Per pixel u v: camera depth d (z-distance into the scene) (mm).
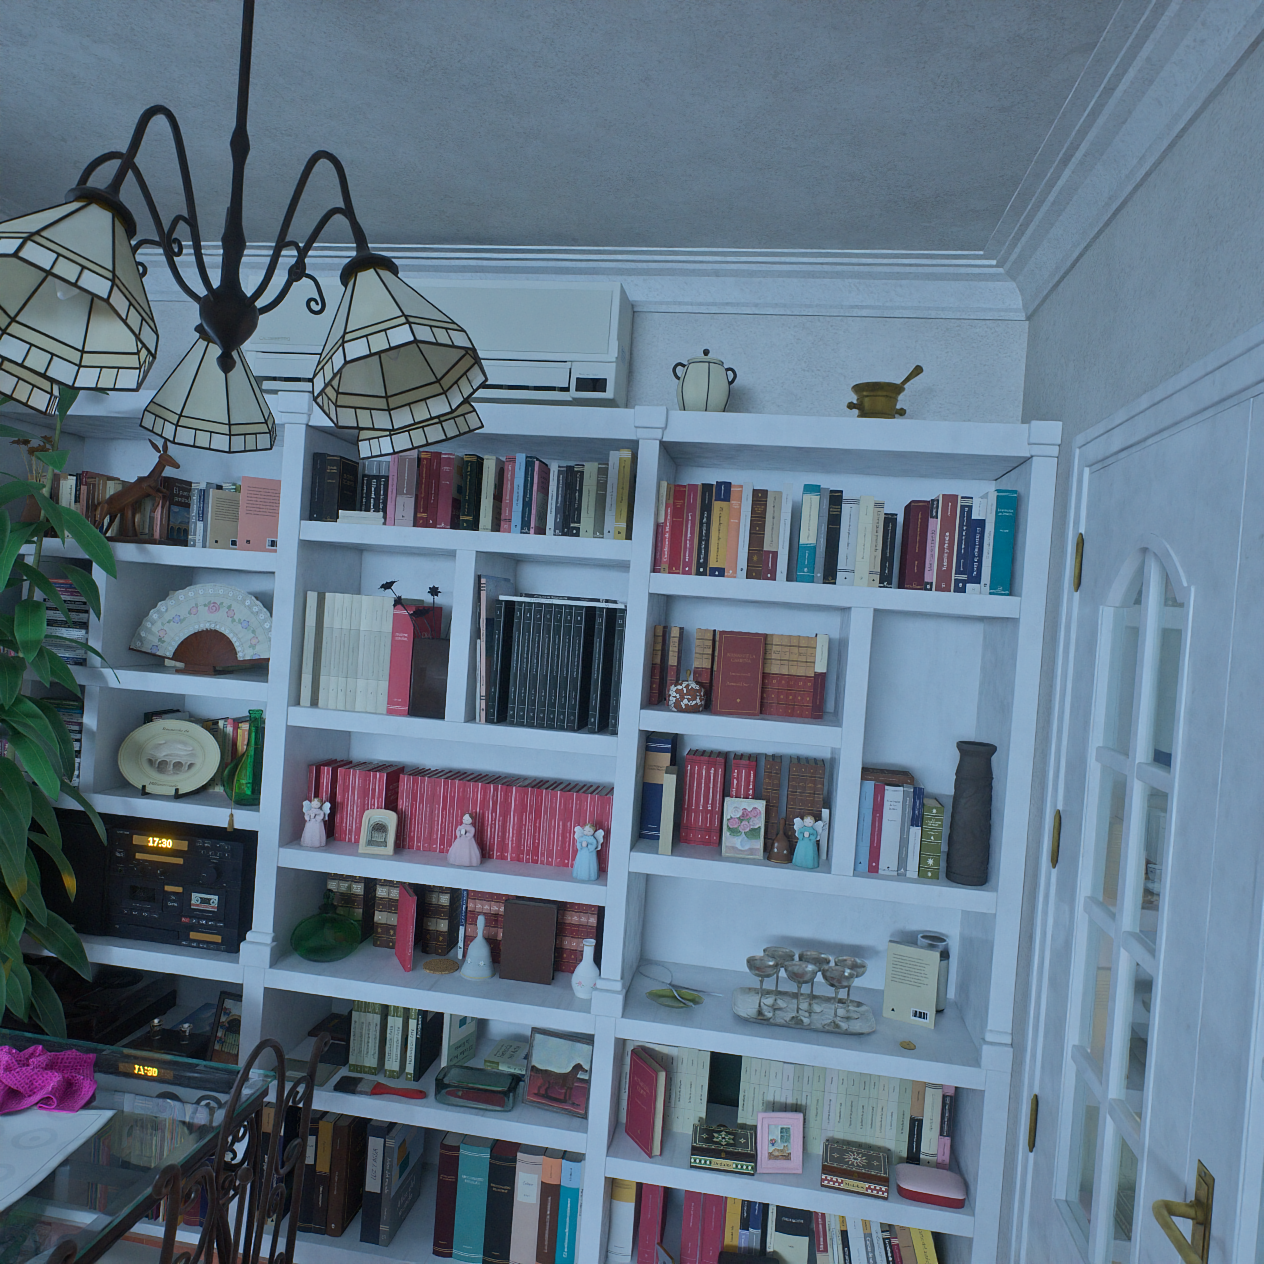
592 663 2343
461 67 1621
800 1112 2175
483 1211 2237
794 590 2107
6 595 2534
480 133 1846
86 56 1672
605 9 1436
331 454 2420
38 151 2068
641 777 2273
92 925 2396
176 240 1124
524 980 2310
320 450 2362
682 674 2505
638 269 2443
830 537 2139
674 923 2513
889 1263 2180
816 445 2097
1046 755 1938
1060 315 2081
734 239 2274
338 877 2484
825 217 2115
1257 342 1142
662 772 2292
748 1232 2232
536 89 1674
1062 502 1959
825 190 1983
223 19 1532
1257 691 1104
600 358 2334
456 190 2113
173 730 2444
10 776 2097
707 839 2273
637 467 2155
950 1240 2239
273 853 2300
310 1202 2301
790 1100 2235
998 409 2380
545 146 1880
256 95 1764
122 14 1538
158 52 1643
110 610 2398
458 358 1163
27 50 1666
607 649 2257
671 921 2514
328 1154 2294
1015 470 2168
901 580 2194
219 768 2509
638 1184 2337
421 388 1197
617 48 1534
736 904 2487
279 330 2462
